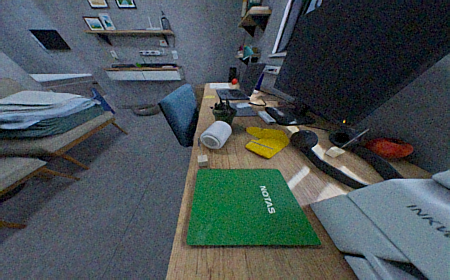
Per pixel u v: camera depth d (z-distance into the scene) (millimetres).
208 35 1614
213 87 1099
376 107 230
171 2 1373
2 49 2955
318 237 162
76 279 543
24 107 763
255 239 160
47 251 624
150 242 653
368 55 239
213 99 769
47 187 939
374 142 302
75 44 1639
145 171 1071
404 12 193
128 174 1044
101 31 1411
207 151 331
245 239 160
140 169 1091
